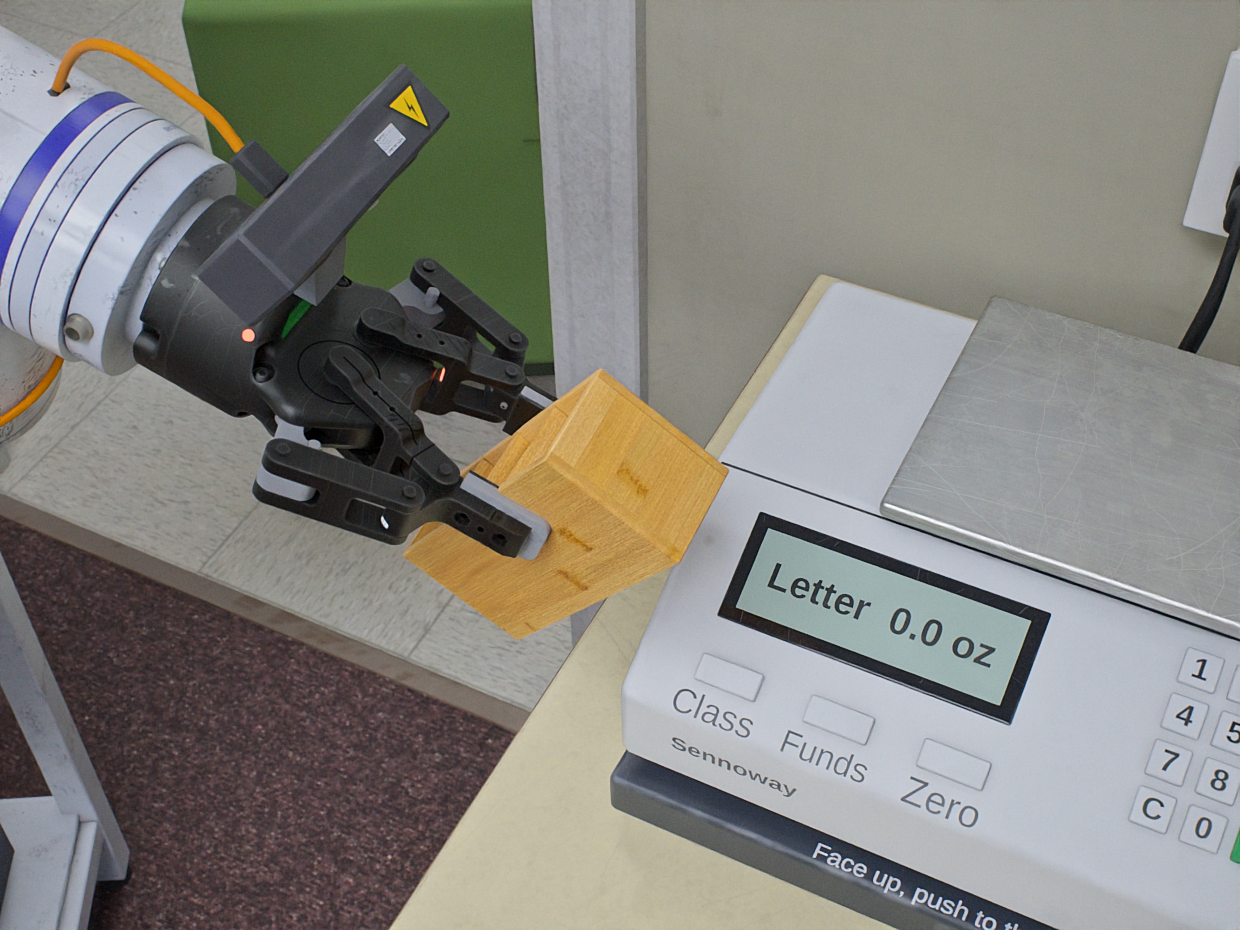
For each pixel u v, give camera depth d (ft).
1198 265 3.375
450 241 6.380
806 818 2.510
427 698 6.339
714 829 2.577
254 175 1.869
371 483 1.978
